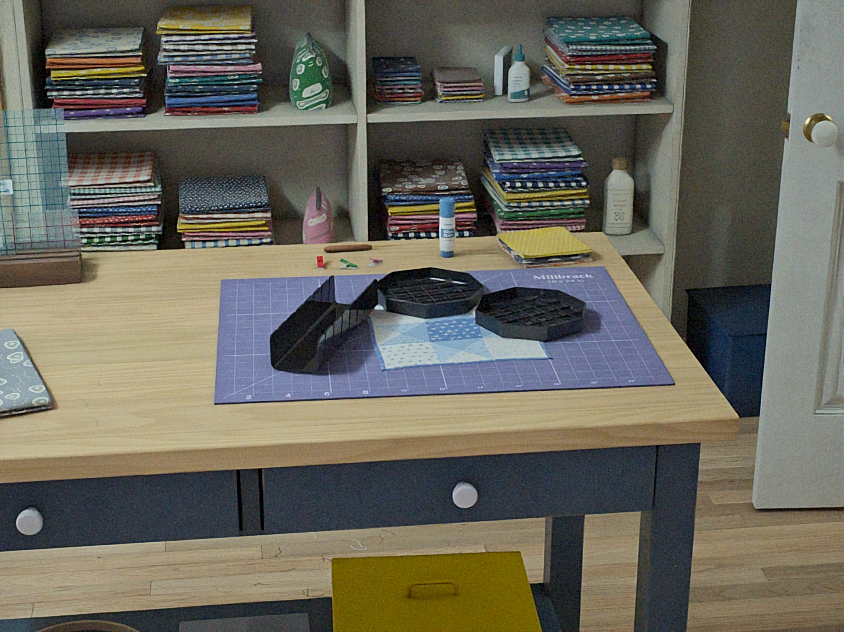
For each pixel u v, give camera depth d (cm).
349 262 247.2
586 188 380.5
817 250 331.8
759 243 425.9
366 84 390.0
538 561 335.6
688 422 195.3
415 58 379.0
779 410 345.8
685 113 409.2
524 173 377.6
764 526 350.0
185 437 190.4
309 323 220.6
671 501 204.0
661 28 378.2
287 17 384.0
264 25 384.1
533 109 366.6
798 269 333.3
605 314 227.6
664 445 200.7
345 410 197.7
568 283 239.7
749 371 397.1
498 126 401.4
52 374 208.1
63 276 239.4
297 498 195.3
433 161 396.3
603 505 201.4
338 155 398.9
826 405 347.0
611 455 198.8
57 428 192.8
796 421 347.0
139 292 236.8
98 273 244.7
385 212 385.2
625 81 370.7
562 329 218.6
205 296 235.3
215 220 370.6
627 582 327.6
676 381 206.1
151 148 391.9
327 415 196.3
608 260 250.4
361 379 205.9
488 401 200.2
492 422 194.4
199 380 206.3
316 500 195.8
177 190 396.9
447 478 197.0
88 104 358.8
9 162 242.6
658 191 387.6
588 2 392.3
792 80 319.3
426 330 221.7
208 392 202.8
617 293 235.6
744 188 419.3
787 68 408.1
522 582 264.7
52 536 192.9
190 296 235.3
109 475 187.8
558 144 386.5
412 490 197.0
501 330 218.4
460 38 391.6
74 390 203.3
